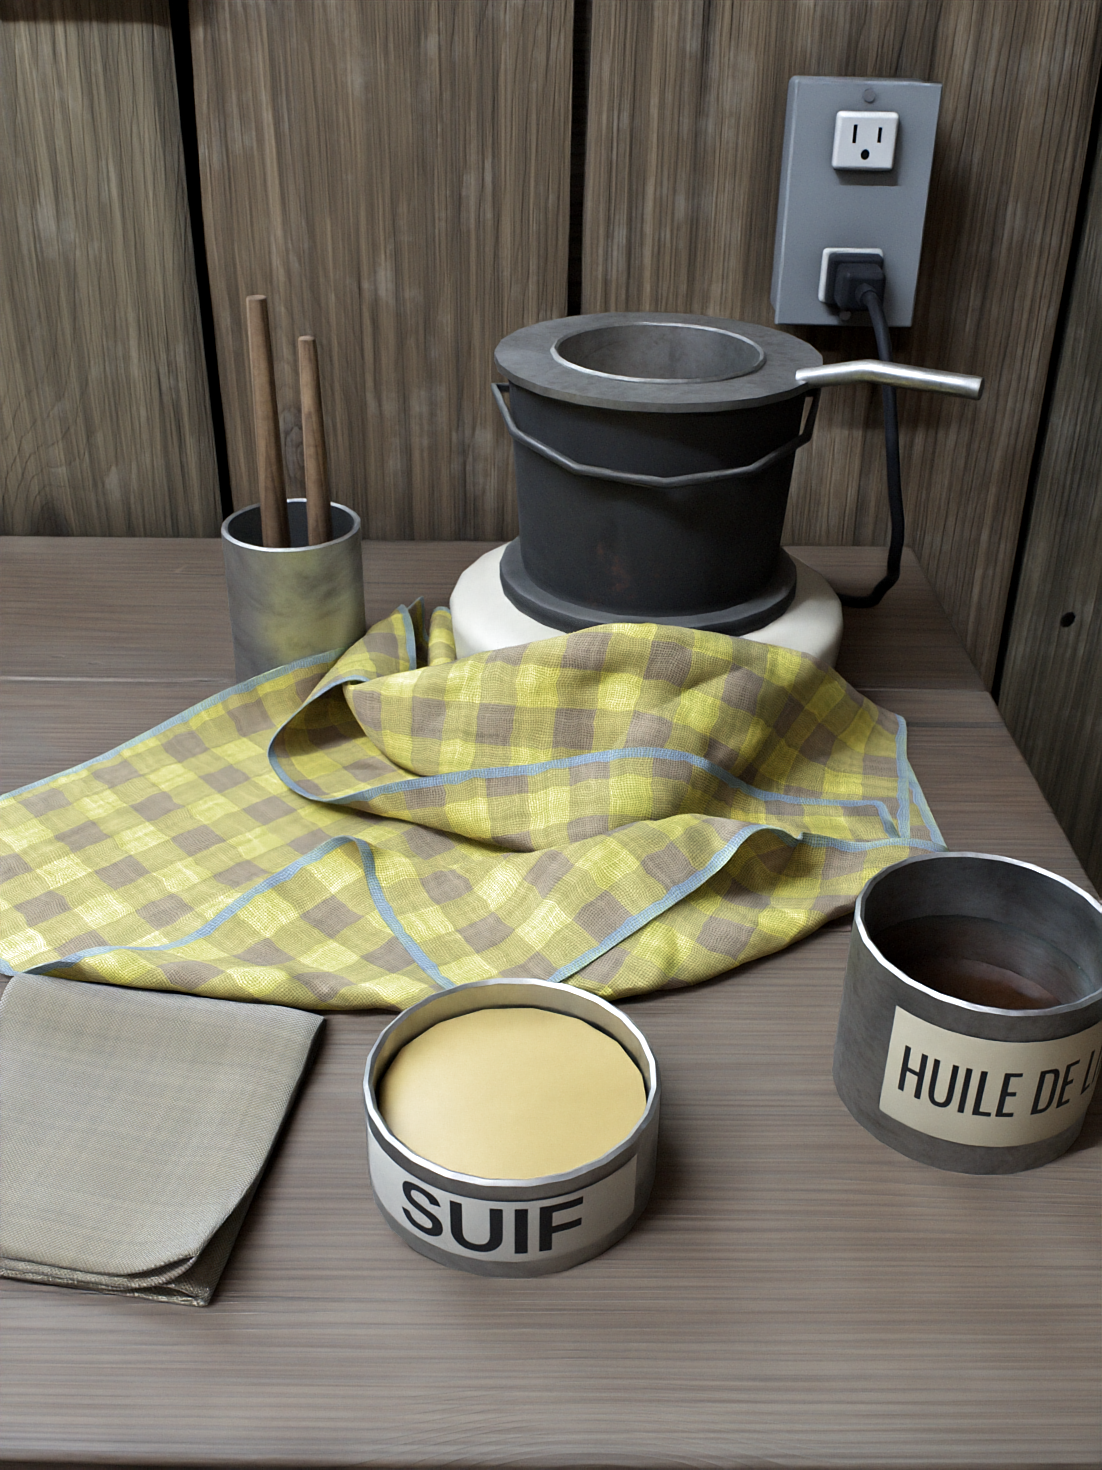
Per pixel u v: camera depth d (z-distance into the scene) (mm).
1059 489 947
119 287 880
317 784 690
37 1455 397
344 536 725
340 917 602
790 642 684
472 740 662
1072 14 805
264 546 742
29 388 910
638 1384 418
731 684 651
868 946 483
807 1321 438
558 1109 472
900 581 909
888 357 749
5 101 827
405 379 908
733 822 605
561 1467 398
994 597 982
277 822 665
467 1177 432
